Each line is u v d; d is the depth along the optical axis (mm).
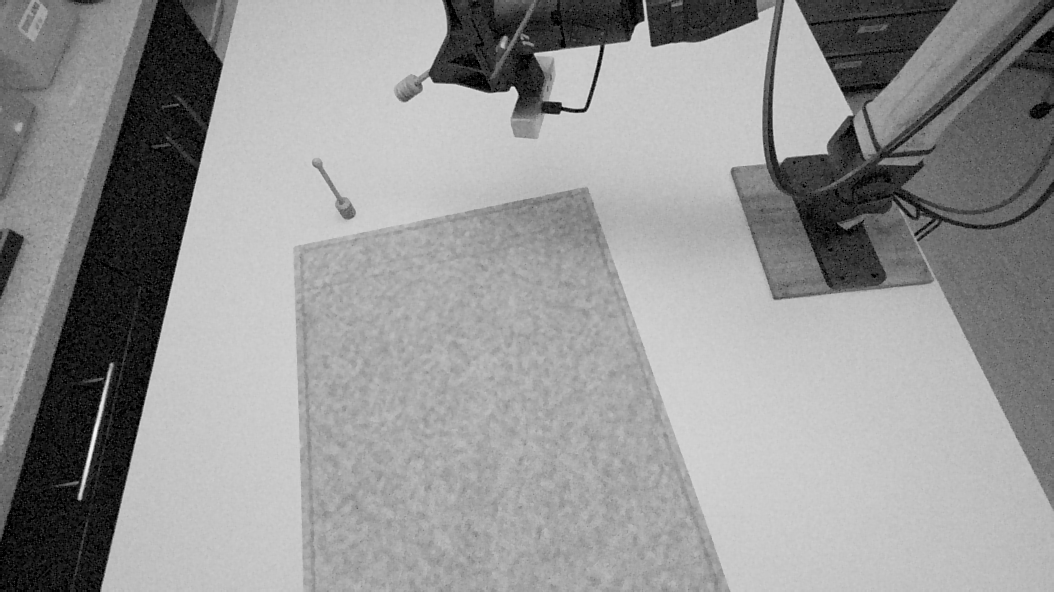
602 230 648
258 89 772
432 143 721
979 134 1820
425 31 823
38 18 725
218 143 726
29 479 559
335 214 670
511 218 658
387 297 611
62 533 590
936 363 571
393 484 519
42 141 689
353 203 677
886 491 513
